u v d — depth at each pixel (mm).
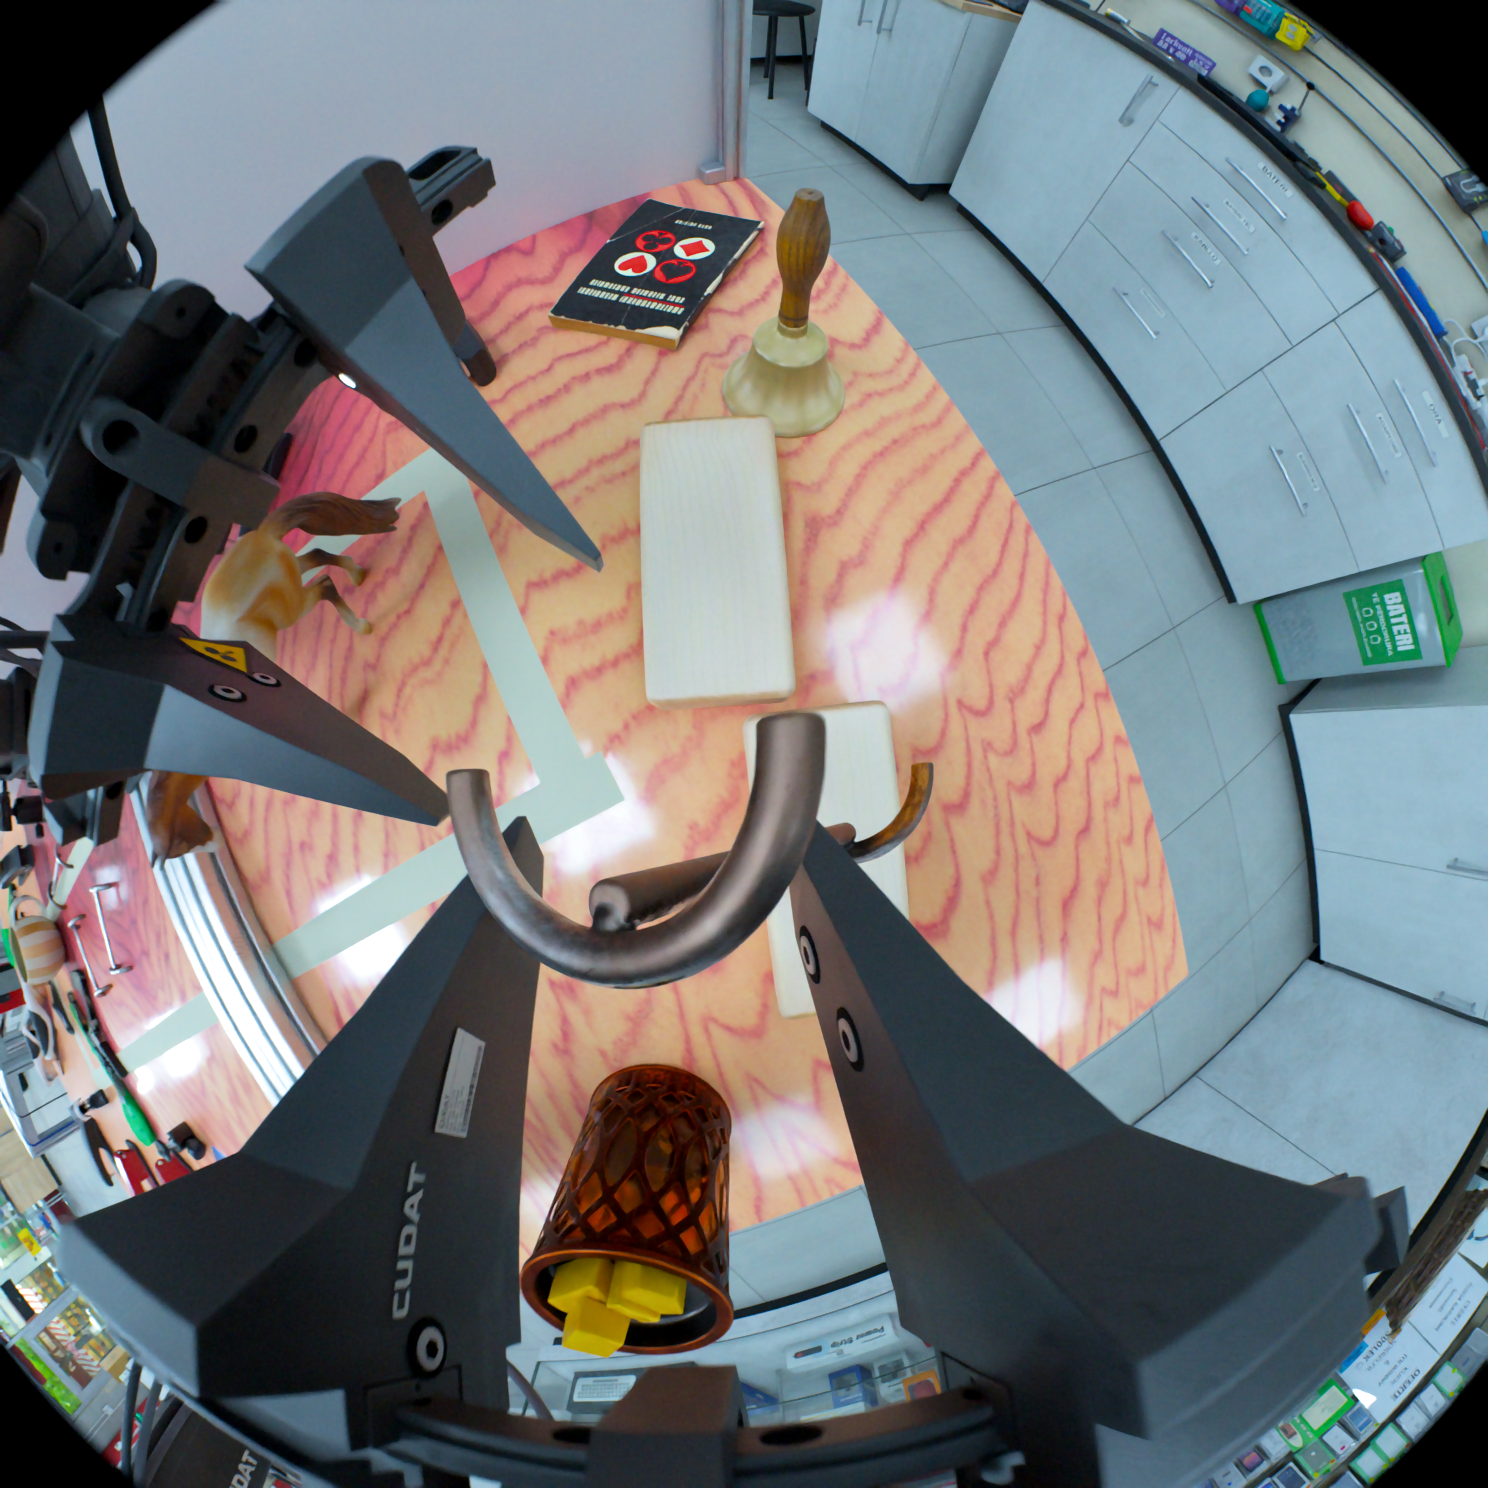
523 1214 315
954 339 1005
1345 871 896
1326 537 624
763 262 291
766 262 291
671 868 62
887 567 305
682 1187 209
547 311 288
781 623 264
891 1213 50
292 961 301
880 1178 53
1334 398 424
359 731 84
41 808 268
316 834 299
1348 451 462
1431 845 567
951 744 310
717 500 260
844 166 963
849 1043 56
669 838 307
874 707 268
